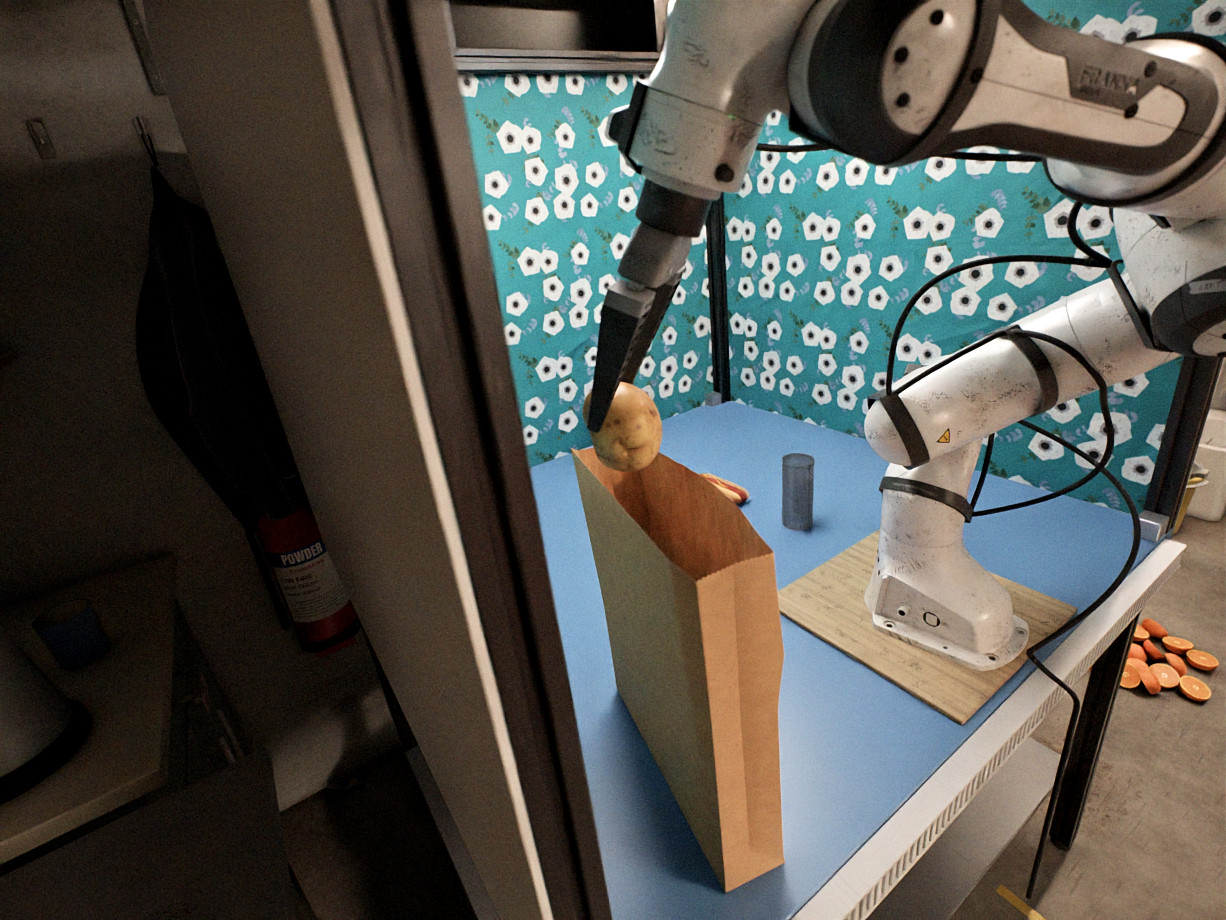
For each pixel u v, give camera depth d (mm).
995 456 1301
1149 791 1508
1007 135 347
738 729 540
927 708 778
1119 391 1083
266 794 777
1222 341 496
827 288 1520
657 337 1758
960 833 1241
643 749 768
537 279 1496
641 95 421
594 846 379
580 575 1138
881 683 824
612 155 1522
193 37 462
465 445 256
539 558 294
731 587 475
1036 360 662
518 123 1368
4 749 783
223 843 720
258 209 456
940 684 801
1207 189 427
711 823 581
